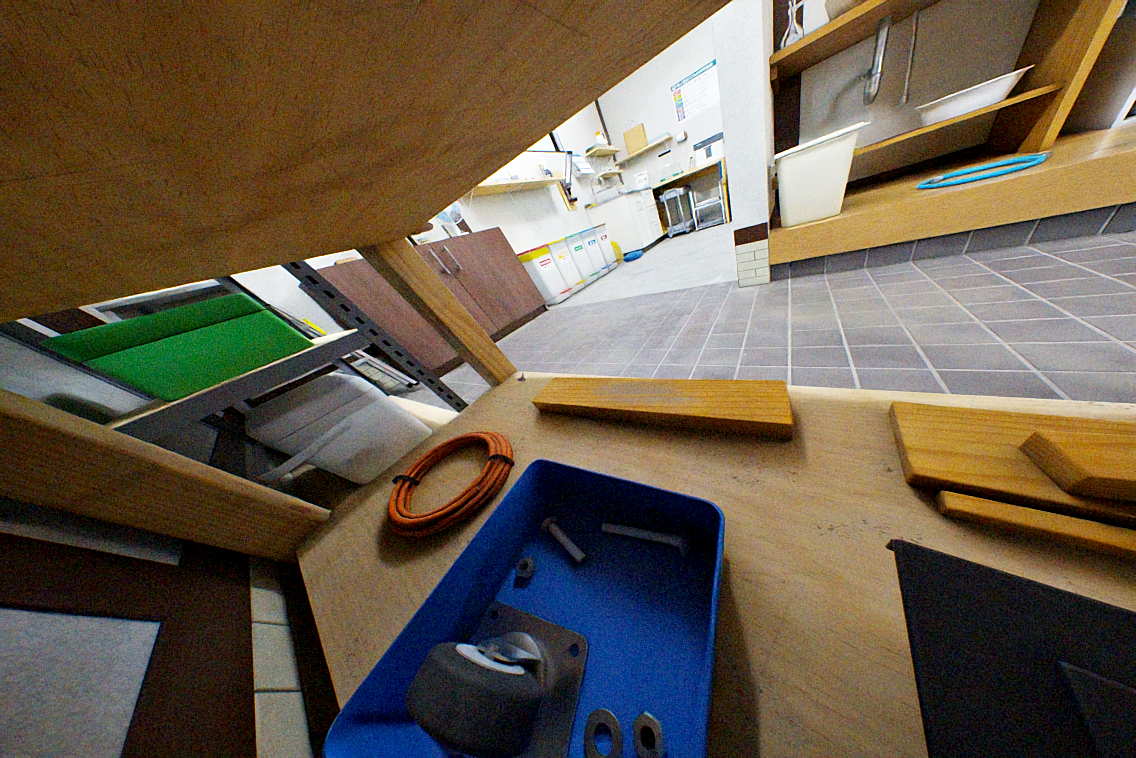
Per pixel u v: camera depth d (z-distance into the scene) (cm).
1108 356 45.6
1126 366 43.3
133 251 20.6
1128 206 70.5
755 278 122.3
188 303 109.9
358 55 11.5
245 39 9.4
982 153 113.2
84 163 11.9
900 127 118.0
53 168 11.6
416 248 139.0
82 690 18.0
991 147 108.2
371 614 27.1
